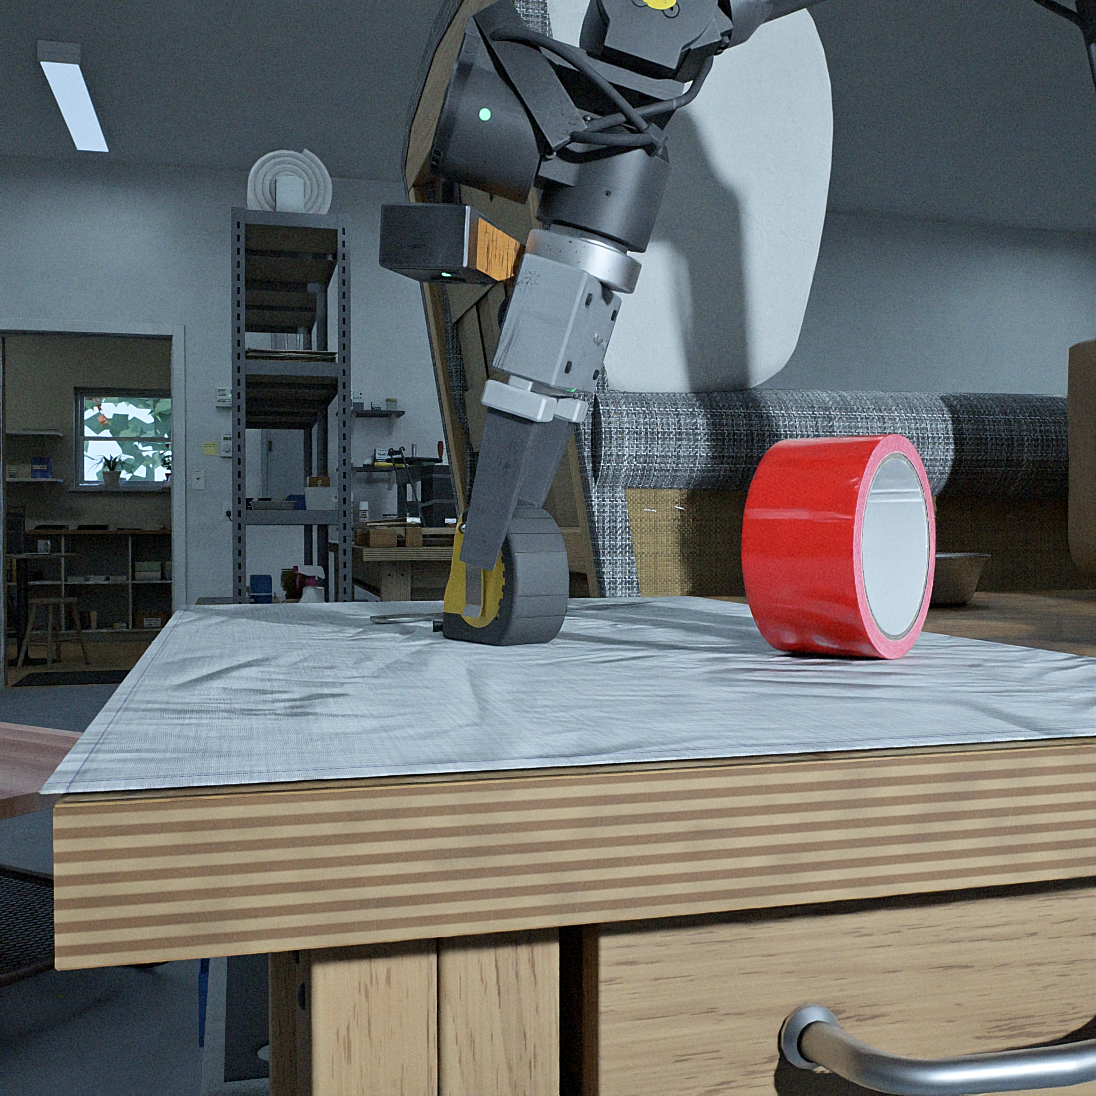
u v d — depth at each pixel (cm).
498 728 35.9
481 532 58.7
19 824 365.7
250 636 66.2
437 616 77.2
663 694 43.1
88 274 666.5
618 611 85.2
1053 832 33.6
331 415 702.3
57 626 800.1
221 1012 114.8
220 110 587.0
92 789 27.7
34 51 512.1
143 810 27.2
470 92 55.9
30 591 973.9
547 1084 36.1
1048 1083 35.1
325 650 58.7
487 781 29.4
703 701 41.4
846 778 31.9
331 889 28.4
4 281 655.2
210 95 566.4
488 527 58.5
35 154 654.5
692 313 112.8
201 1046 208.8
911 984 39.0
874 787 32.1
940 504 120.7
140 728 36.0
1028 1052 35.5
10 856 330.0
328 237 372.7
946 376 808.3
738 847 31.1
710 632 68.3
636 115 56.3
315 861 28.3
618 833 30.2
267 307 486.9
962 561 89.9
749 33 59.8
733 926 37.4
